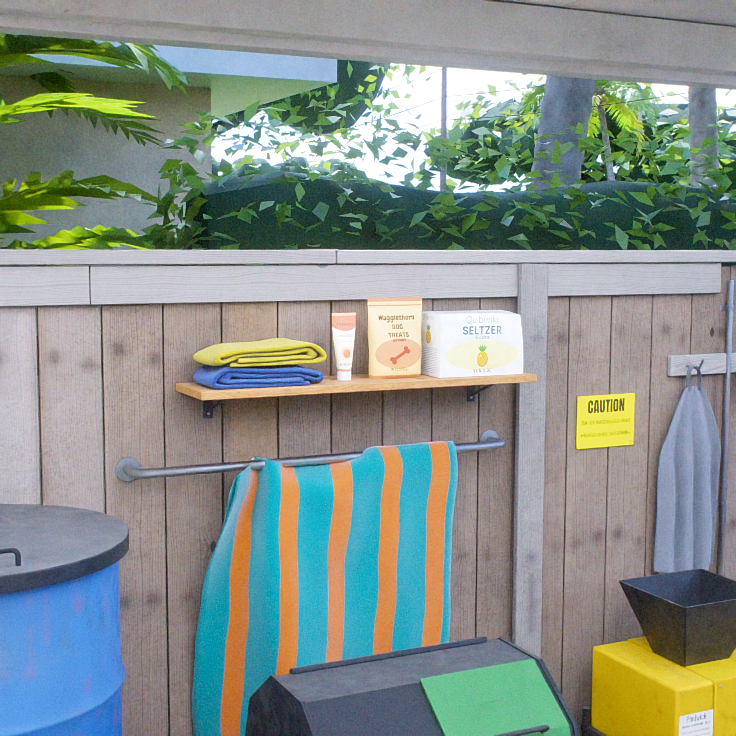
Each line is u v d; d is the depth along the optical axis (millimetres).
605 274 3319
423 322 3014
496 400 3225
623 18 3049
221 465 2805
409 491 3002
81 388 2729
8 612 2081
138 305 2768
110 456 2773
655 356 3448
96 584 2226
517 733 2440
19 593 2088
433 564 3060
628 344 3402
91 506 2766
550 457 3321
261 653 2851
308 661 2866
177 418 2836
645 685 3085
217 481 2896
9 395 2661
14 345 2655
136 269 2738
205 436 2871
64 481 2733
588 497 3393
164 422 2831
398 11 2771
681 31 3134
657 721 3047
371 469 2940
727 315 3532
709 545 3519
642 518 3486
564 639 3404
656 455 3485
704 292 3480
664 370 3467
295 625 2844
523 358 3200
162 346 2820
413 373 2947
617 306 3372
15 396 2667
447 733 2435
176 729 2911
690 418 3462
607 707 3238
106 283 2711
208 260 2799
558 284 3253
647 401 3452
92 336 2729
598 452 3393
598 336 3354
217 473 2894
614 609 3473
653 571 3522
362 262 2975
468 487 3212
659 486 3449
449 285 3104
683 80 3233
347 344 2879
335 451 3028
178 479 2852
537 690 2583
